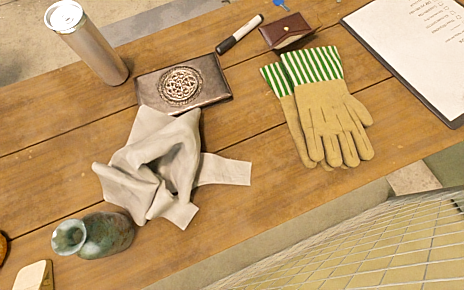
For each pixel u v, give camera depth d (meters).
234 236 0.401
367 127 0.449
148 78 0.485
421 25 0.509
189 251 0.397
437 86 0.463
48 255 0.407
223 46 0.506
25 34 1.652
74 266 0.399
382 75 0.483
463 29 0.500
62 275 0.396
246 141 0.453
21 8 1.728
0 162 0.467
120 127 0.478
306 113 0.440
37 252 0.410
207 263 0.936
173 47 0.534
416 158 0.426
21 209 0.436
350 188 0.415
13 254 0.411
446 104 0.450
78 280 0.392
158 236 0.407
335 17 0.536
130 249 0.403
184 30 0.548
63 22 0.370
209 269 0.929
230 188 0.427
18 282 0.382
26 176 0.455
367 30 0.513
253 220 0.407
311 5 0.551
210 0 1.655
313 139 0.420
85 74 0.524
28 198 0.441
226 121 0.469
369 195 0.984
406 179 1.210
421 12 0.520
